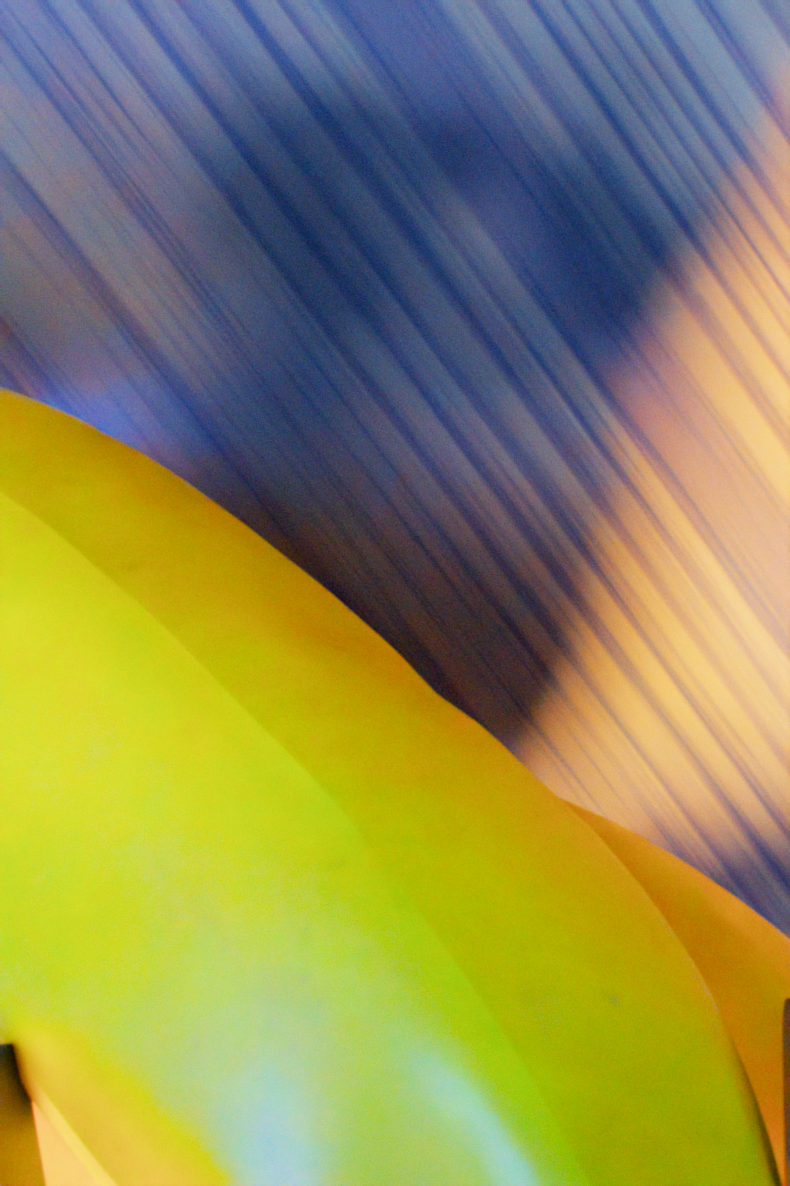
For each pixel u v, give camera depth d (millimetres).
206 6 180
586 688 201
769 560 190
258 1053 110
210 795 118
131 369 198
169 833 118
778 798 201
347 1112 107
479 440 192
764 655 194
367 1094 107
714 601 193
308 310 190
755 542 189
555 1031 107
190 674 124
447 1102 105
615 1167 104
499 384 189
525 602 199
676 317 182
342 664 127
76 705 126
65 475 143
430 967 108
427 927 109
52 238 194
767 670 195
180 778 119
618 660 199
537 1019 107
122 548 135
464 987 108
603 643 198
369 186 183
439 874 112
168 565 134
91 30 184
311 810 115
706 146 174
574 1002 109
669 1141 106
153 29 182
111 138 188
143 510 140
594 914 114
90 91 186
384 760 119
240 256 190
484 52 175
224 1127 110
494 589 199
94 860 120
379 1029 107
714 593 193
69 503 139
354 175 183
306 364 193
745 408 184
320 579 203
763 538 189
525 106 176
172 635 127
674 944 116
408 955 109
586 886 116
